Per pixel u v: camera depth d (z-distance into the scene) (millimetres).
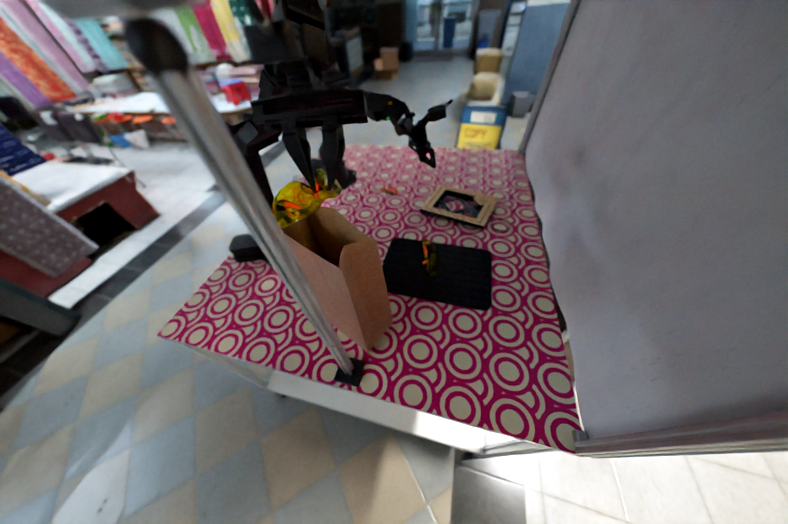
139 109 3770
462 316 657
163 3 115
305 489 1083
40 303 1625
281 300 741
